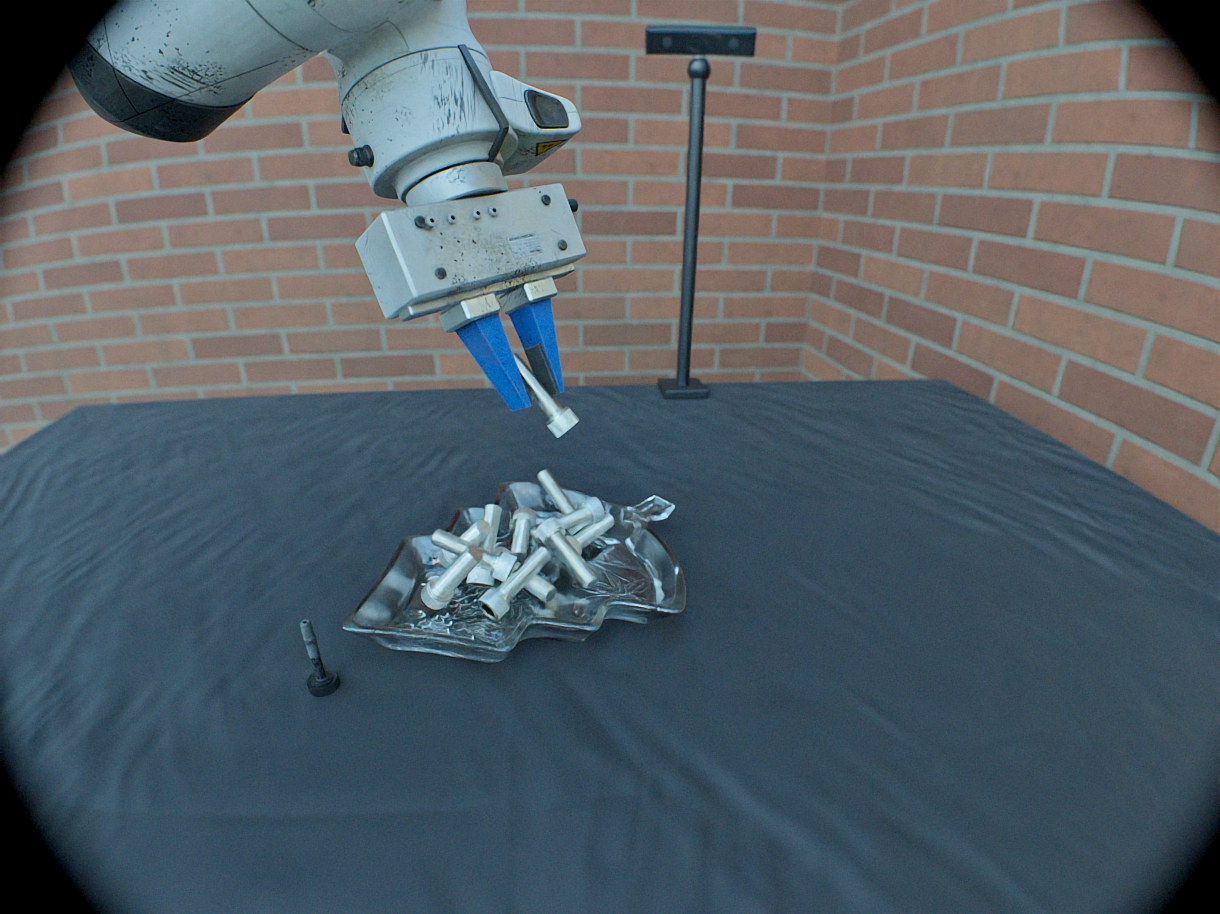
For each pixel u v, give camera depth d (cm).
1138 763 27.9
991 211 88.7
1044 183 77.5
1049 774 27.9
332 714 31.1
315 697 32.1
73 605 37.6
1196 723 29.9
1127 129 62.9
